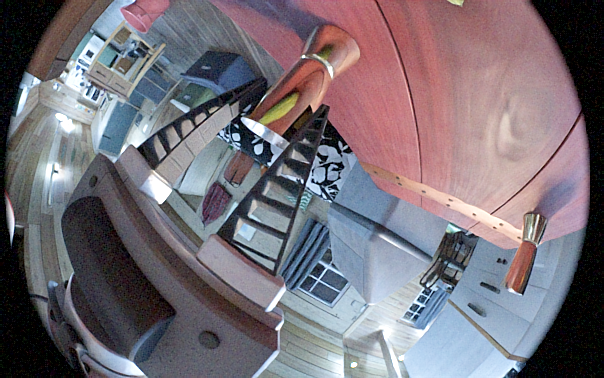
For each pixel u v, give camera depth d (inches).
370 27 2.95
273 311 1.98
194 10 25.61
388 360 58.27
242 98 3.58
